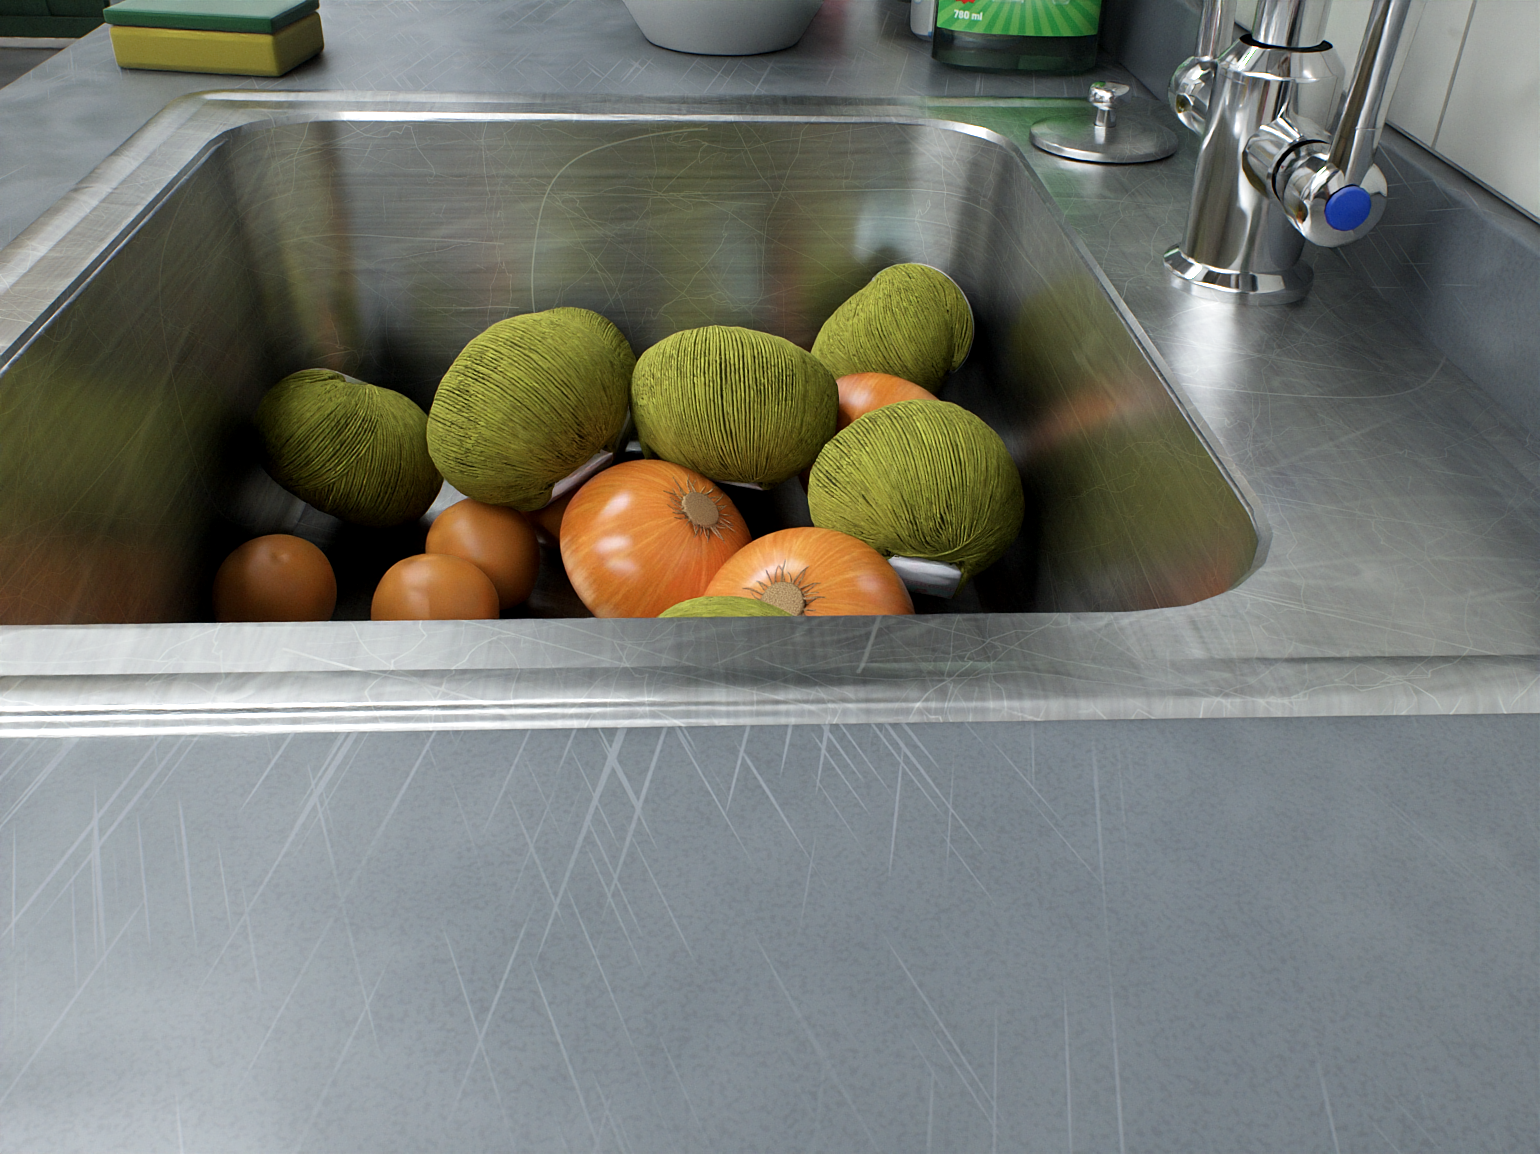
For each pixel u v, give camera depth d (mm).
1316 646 320
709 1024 231
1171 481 433
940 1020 233
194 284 591
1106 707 301
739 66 771
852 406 628
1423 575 347
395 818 270
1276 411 422
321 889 255
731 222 704
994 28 751
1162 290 501
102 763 282
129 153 603
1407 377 444
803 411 590
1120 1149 214
